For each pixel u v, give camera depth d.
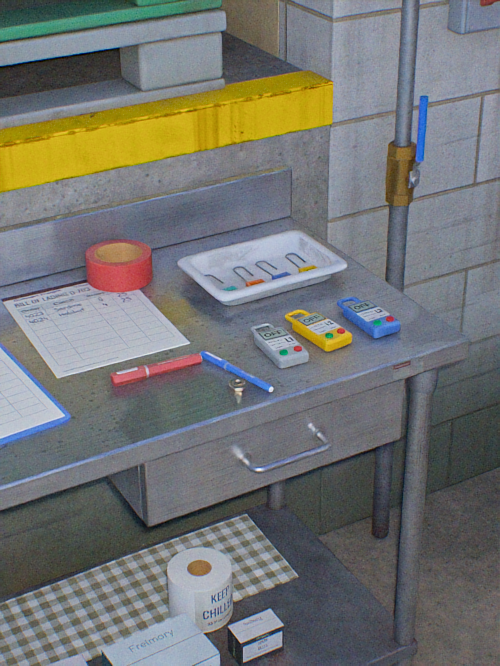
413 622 2.139
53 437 1.610
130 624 2.209
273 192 2.200
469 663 2.433
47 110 2.055
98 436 1.611
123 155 2.084
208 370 1.760
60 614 2.234
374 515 2.761
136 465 1.611
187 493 1.718
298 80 2.245
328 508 2.763
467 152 2.498
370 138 2.352
